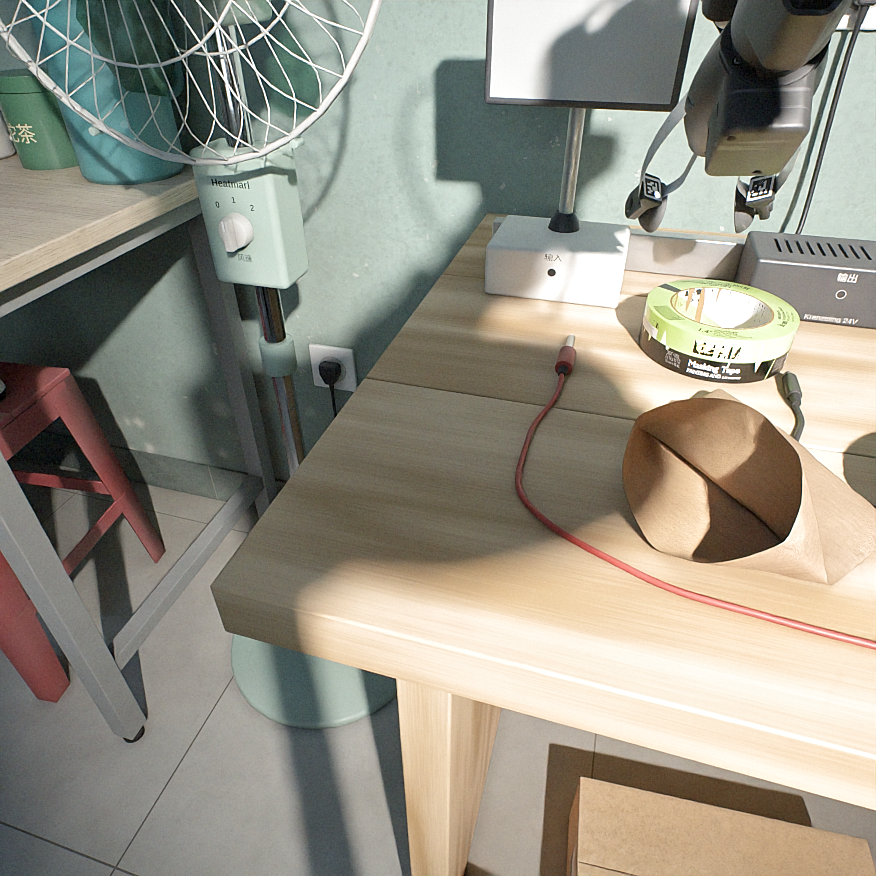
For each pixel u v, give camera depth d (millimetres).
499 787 908
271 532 356
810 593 319
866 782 263
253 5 574
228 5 437
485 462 406
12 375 982
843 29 640
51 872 825
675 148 750
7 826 870
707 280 549
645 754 945
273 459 1283
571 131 569
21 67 937
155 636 1119
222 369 1177
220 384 1202
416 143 834
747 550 342
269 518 366
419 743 464
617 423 440
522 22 521
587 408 456
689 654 291
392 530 357
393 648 309
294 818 876
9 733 977
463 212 870
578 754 946
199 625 1137
